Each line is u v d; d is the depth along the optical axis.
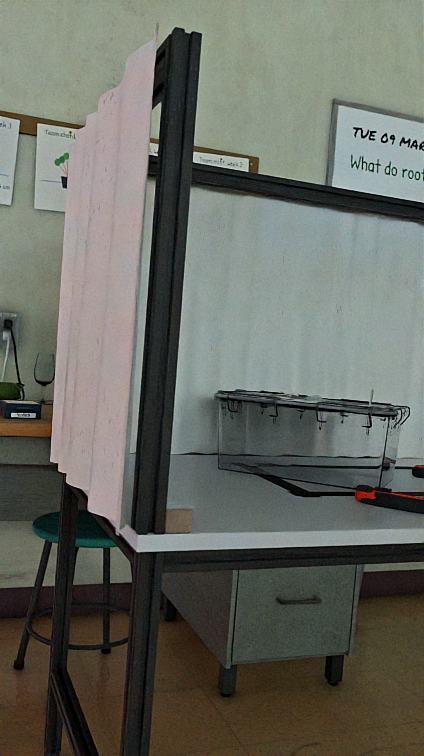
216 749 1.744
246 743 1.781
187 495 1.282
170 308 0.993
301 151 2.722
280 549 1.086
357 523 1.167
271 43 2.651
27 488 2.344
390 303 1.968
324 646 2.067
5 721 1.796
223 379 1.815
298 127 2.712
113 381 1.074
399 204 1.886
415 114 2.888
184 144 0.981
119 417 1.060
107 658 2.194
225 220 1.771
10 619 2.434
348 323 1.926
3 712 1.837
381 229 1.947
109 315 1.087
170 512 1.011
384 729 1.900
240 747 1.761
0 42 2.323
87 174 1.373
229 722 1.874
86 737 1.362
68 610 1.633
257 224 1.806
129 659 1.035
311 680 2.152
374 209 1.857
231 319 1.806
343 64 2.760
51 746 1.641
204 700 1.980
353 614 2.094
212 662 2.223
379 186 2.835
